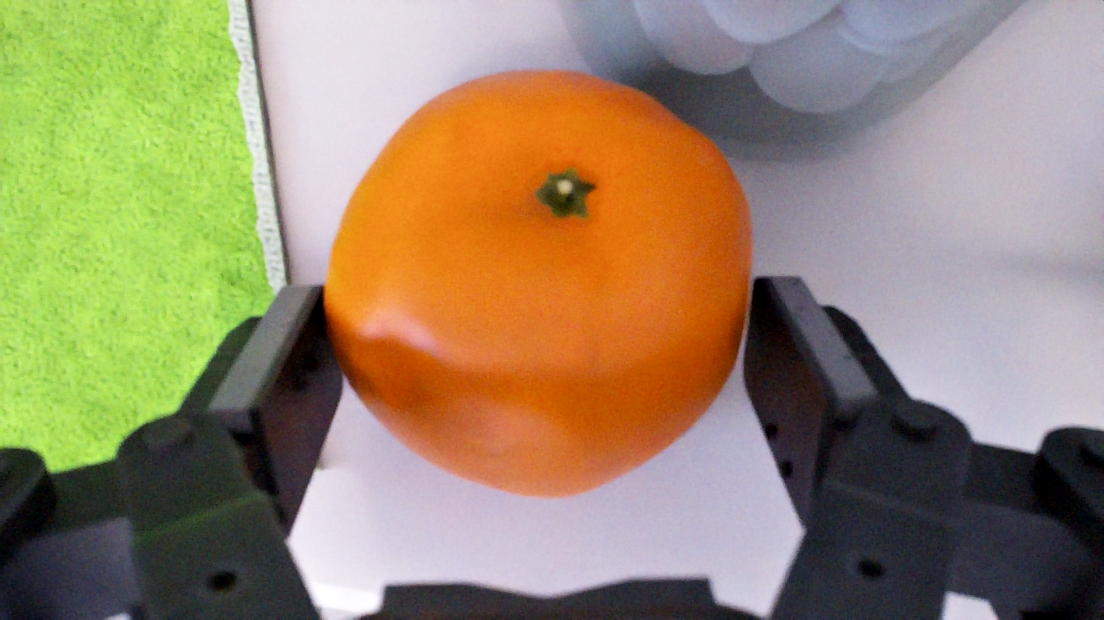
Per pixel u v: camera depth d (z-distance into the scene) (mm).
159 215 157
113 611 93
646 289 109
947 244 159
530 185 114
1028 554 89
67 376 152
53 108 160
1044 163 162
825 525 72
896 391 107
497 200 111
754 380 133
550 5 166
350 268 115
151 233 156
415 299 108
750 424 154
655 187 113
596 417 109
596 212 113
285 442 109
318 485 152
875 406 96
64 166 158
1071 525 84
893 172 161
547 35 165
